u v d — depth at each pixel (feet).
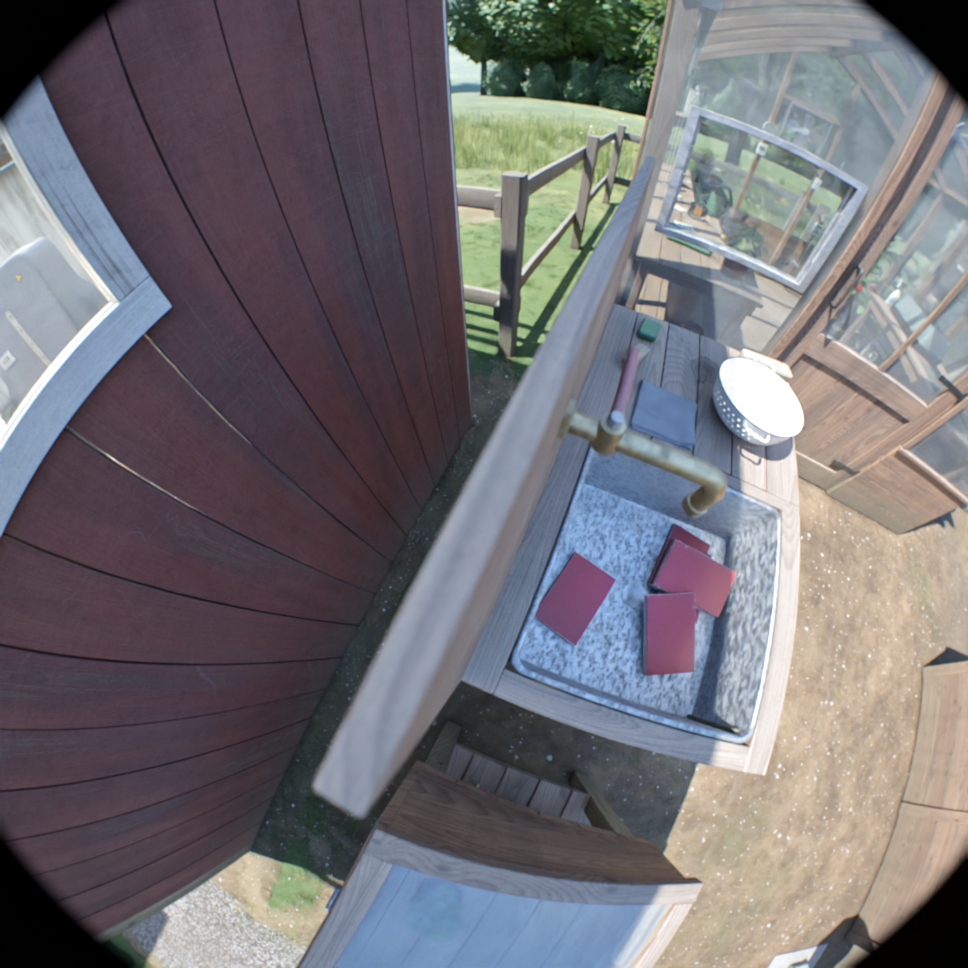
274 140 0.946
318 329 1.825
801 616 3.994
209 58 0.453
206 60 0.451
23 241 2.251
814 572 4.310
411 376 3.152
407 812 1.351
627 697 1.944
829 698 3.312
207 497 1.486
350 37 0.819
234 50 0.500
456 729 3.364
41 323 1.392
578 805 2.531
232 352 1.343
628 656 2.076
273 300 1.436
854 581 4.159
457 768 2.748
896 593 3.932
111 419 0.879
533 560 1.776
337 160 1.303
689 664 1.932
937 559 4.113
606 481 2.535
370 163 1.502
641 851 1.493
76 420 0.734
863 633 3.704
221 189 0.886
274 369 1.640
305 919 2.016
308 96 0.919
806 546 4.535
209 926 1.525
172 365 1.106
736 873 2.241
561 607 2.202
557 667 2.060
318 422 2.171
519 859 1.211
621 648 2.104
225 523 1.657
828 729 3.077
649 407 2.254
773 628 1.528
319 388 2.051
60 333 1.602
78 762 0.695
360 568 3.611
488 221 9.850
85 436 0.786
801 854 2.129
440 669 0.401
